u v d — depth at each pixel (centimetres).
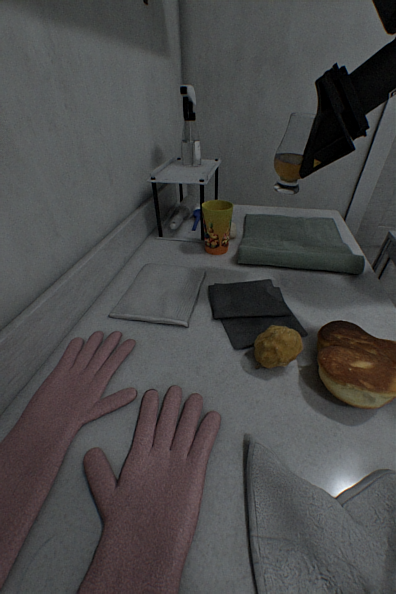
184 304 52.3
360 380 31.5
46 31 36.8
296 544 23.6
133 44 60.2
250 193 118.8
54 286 42.7
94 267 51.8
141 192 73.2
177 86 92.7
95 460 29.1
